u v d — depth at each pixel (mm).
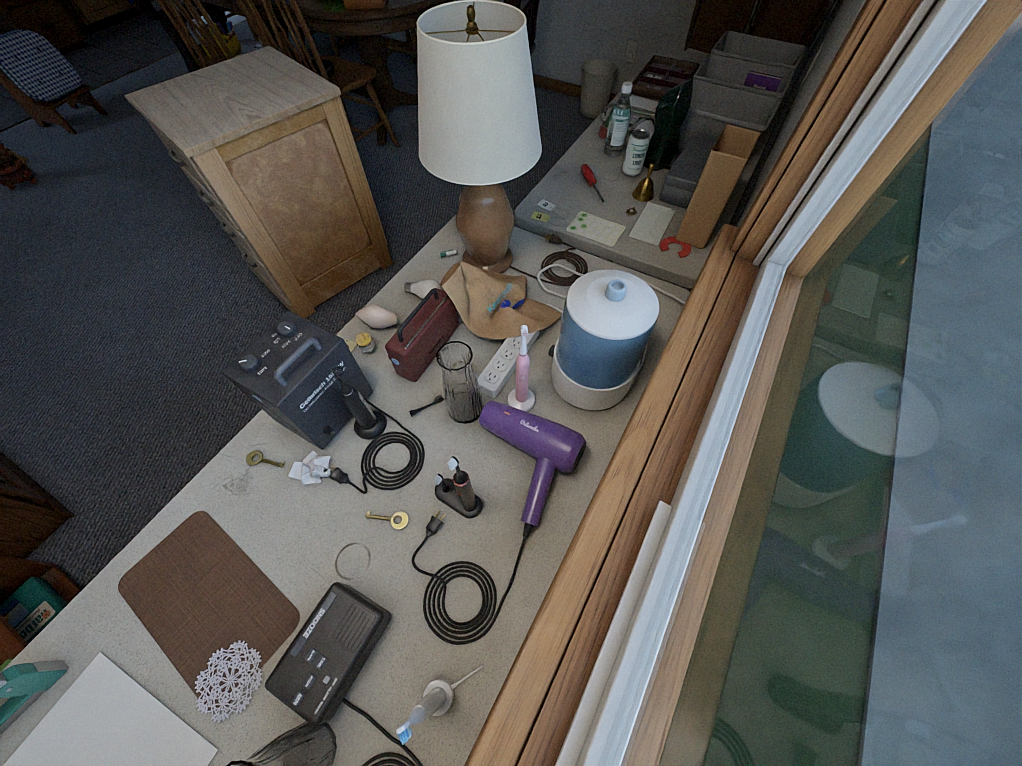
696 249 1175
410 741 627
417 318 907
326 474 825
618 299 708
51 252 2310
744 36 1562
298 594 733
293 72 1564
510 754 404
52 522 1501
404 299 1092
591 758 369
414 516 800
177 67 3482
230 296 2118
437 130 776
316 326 783
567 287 1106
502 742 409
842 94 526
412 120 2987
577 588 479
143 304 2098
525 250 1183
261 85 1514
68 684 670
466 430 893
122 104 3168
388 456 865
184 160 1459
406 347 858
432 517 780
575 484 828
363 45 2579
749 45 1572
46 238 2372
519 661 443
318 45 3669
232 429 1727
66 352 1948
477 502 798
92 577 1440
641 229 1215
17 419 1766
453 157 797
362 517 801
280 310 2064
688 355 645
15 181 2569
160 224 2423
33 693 647
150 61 3551
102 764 616
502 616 711
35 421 1760
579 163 1400
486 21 785
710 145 1293
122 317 2055
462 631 696
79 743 629
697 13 1762
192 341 1971
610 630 438
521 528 786
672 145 1299
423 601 720
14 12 3271
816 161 592
